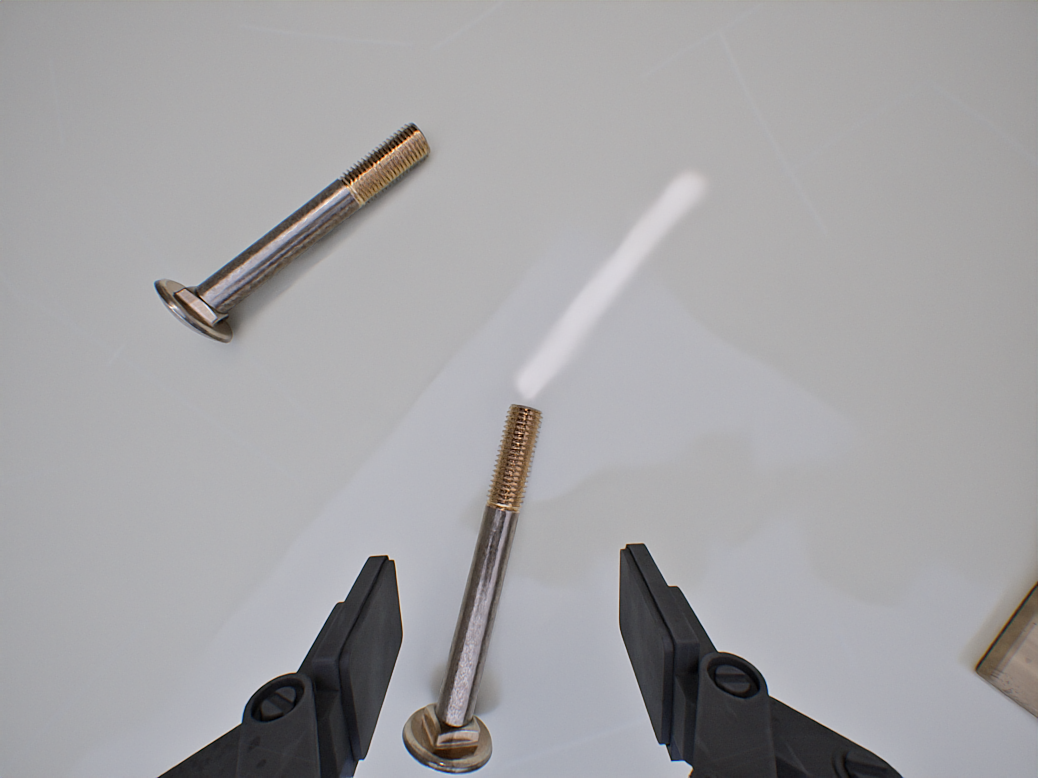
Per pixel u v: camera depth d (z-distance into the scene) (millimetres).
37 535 241
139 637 230
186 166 258
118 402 246
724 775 67
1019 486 201
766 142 229
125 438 243
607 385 223
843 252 219
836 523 206
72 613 235
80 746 227
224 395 241
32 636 235
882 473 207
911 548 202
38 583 238
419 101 250
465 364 230
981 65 223
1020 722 191
